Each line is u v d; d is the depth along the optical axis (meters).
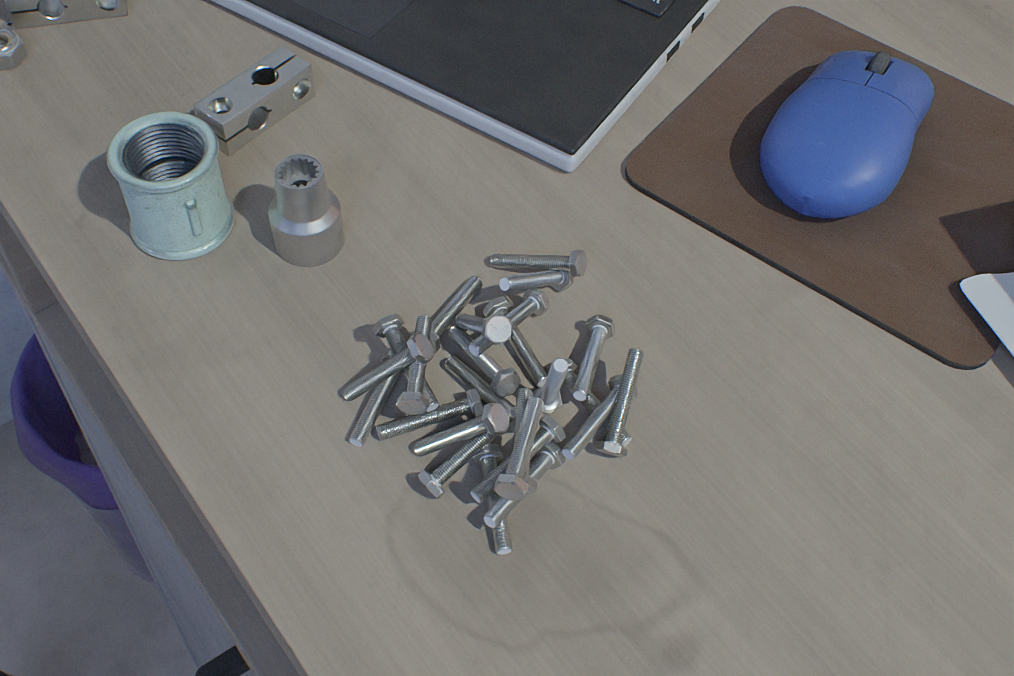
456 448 0.465
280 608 0.424
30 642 1.453
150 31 0.602
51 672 1.432
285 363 0.486
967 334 0.500
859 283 0.514
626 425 0.474
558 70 0.568
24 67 0.584
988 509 0.456
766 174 0.531
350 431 0.468
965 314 0.506
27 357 1.305
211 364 0.485
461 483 0.456
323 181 0.492
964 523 0.452
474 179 0.549
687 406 0.480
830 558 0.442
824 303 0.513
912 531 0.450
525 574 0.435
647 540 0.444
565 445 0.452
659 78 0.593
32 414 1.281
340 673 0.411
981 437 0.475
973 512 0.455
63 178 0.542
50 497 1.569
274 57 0.563
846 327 0.505
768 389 0.486
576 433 0.455
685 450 0.468
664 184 0.545
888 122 0.520
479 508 0.450
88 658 1.444
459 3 0.595
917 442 0.473
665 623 0.425
